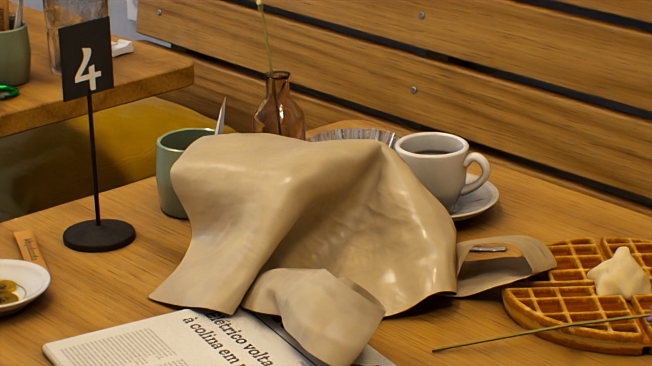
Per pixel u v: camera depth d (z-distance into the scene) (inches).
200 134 54.99
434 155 52.07
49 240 52.23
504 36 75.07
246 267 45.98
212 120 89.29
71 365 43.30
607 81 70.90
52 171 81.20
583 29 71.57
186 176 48.20
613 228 52.49
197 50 92.56
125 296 48.08
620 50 70.18
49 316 46.85
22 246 51.10
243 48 89.43
